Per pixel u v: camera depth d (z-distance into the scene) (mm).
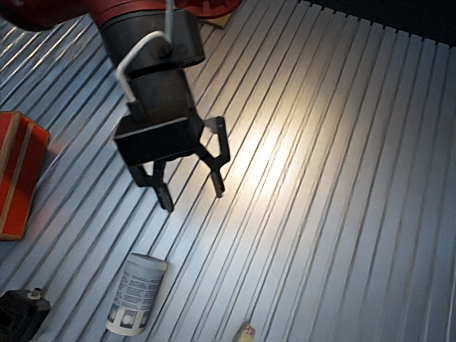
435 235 498
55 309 450
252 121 580
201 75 641
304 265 467
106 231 488
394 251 483
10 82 616
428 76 643
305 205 508
